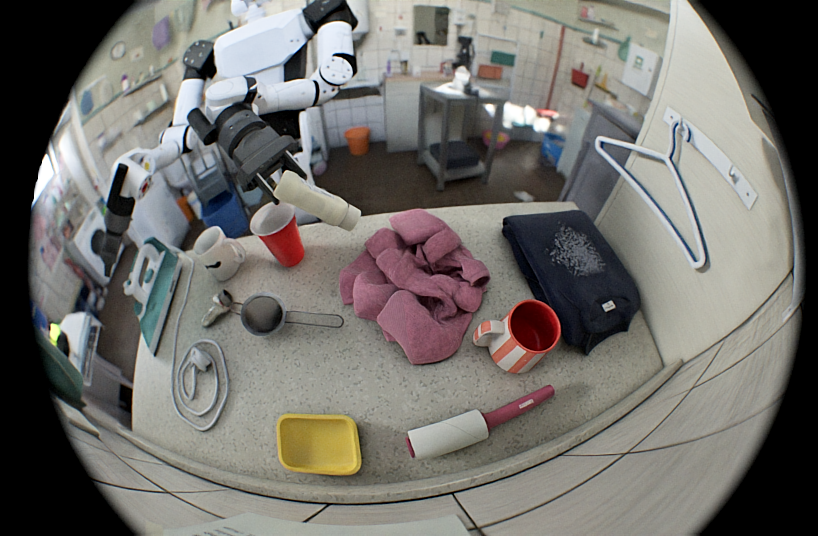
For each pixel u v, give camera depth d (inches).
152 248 14.92
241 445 10.65
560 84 84.60
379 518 6.31
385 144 100.61
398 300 15.18
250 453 10.45
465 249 20.27
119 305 48.00
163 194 53.15
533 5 52.34
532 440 11.85
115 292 50.99
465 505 6.68
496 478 8.96
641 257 16.76
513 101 93.18
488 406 13.39
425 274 17.58
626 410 10.15
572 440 9.72
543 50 70.75
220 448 10.08
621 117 38.34
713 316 8.57
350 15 16.97
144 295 12.88
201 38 37.67
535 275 17.85
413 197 78.38
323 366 14.67
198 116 10.74
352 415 12.95
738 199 5.34
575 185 65.47
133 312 47.83
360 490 9.07
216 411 11.66
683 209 11.16
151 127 45.40
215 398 12.07
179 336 14.49
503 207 23.91
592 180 58.22
